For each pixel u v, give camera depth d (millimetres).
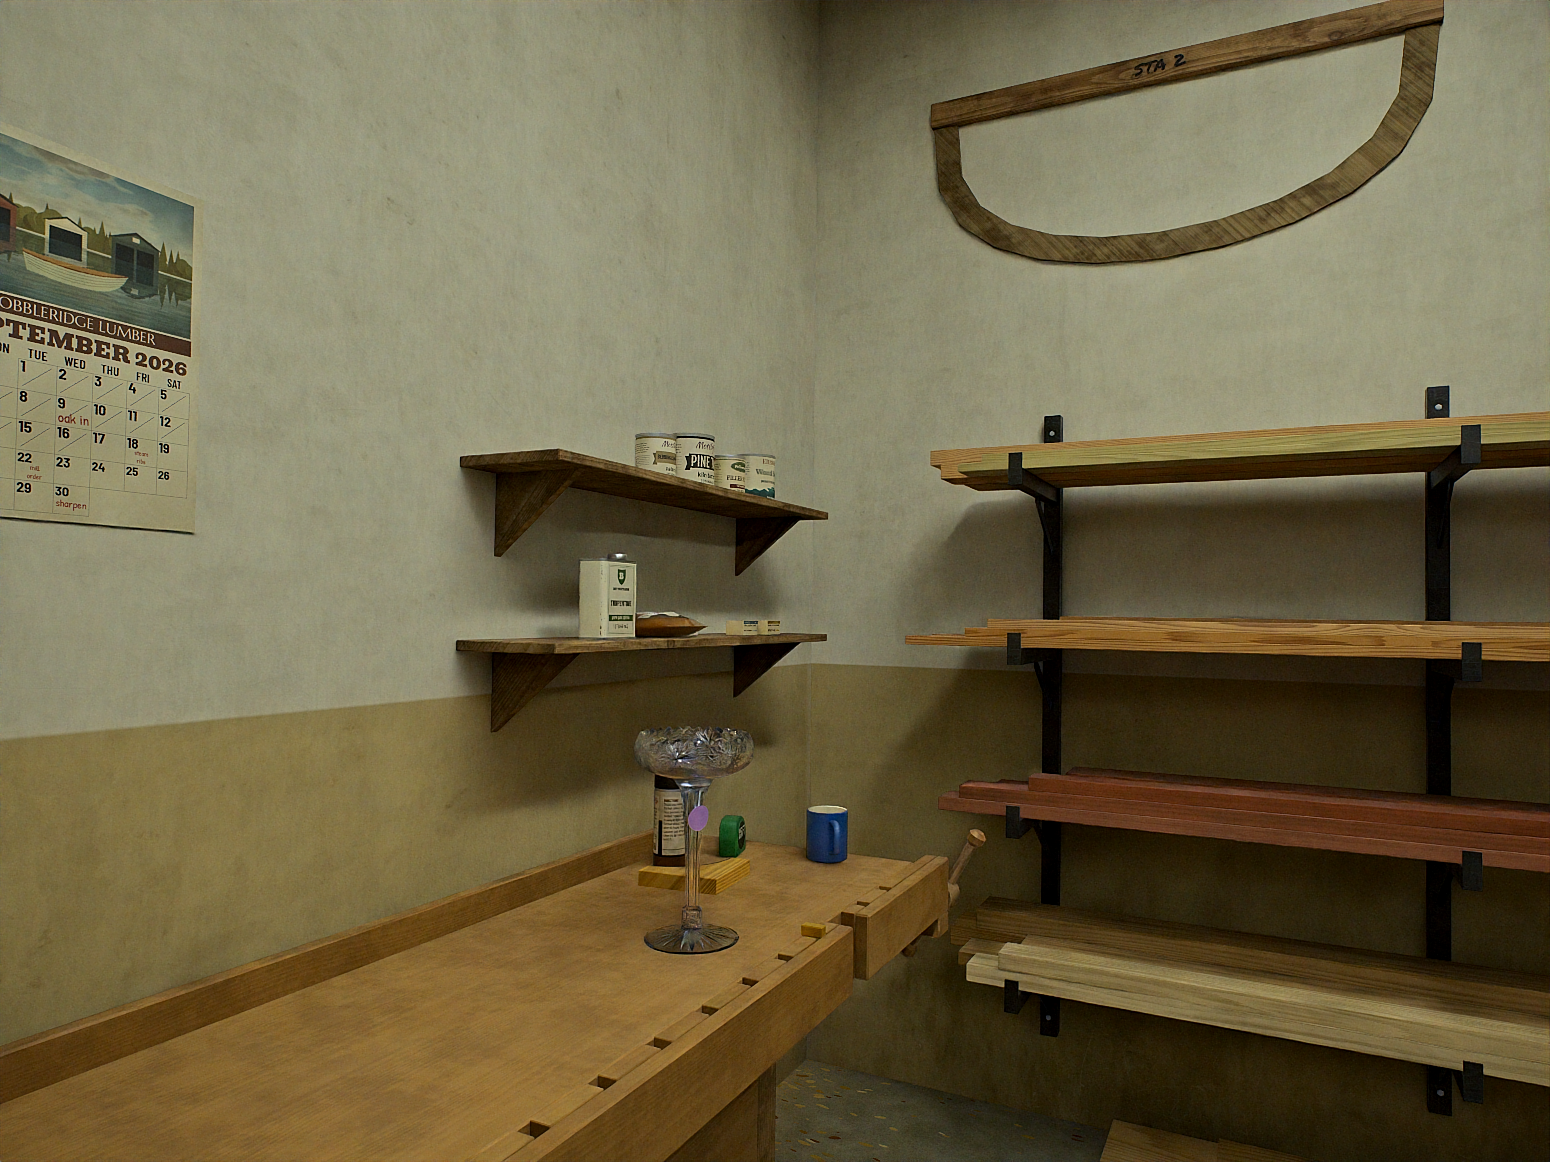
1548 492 2235
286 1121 932
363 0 1547
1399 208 2379
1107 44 2695
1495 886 2258
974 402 2833
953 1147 2522
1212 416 2552
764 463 2439
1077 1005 2661
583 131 2038
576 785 2020
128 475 1227
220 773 1338
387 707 1590
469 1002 1219
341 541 1511
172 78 1279
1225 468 2286
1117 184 2673
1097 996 2237
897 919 1711
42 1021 1145
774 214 2815
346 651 1519
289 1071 1032
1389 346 2380
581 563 1845
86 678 1187
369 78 1557
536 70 1909
